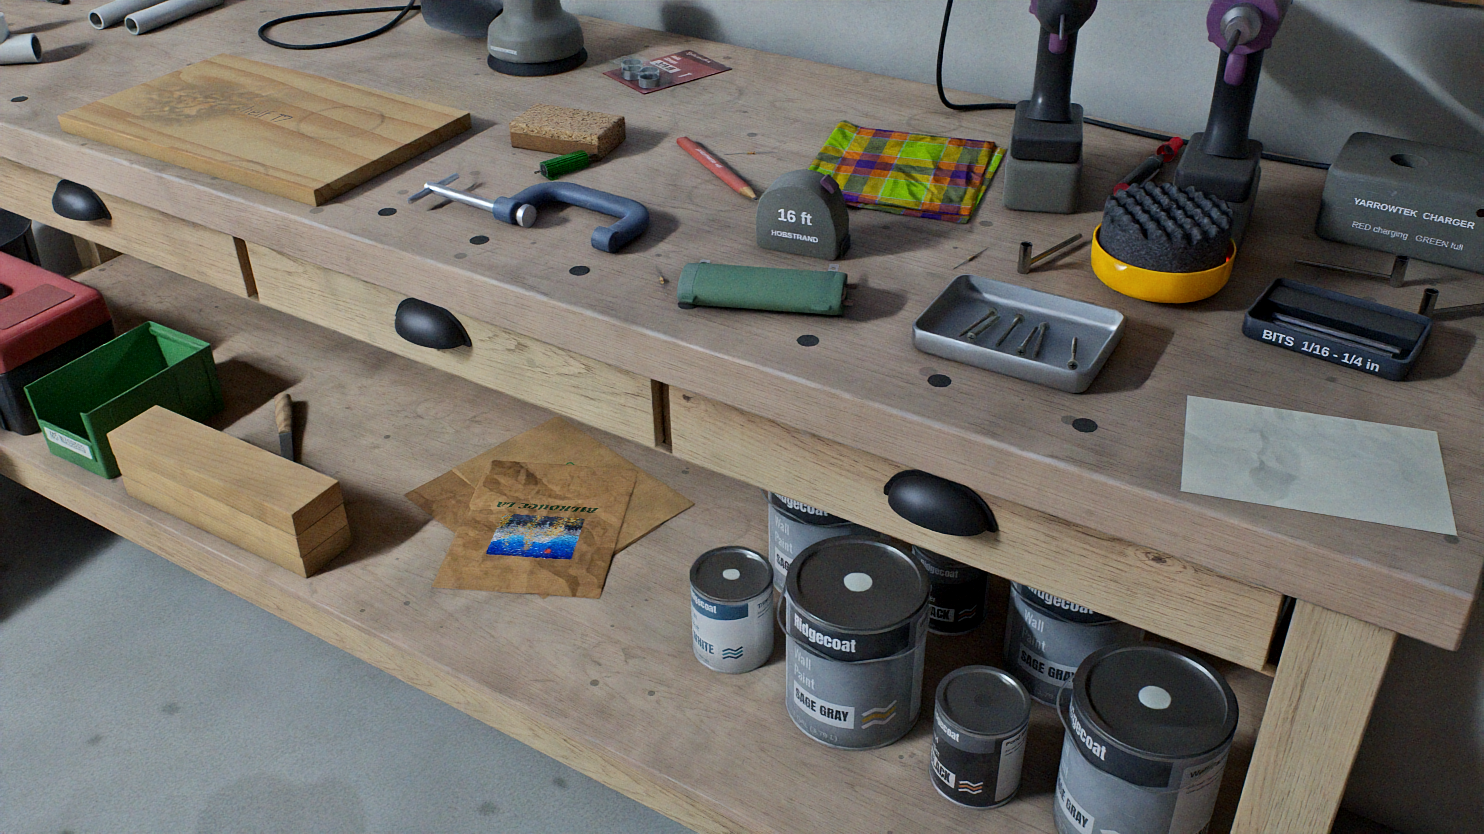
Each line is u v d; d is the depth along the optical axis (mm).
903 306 1170
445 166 1428
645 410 1278
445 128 1477
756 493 2023
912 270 1223
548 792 1871
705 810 1583
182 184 1410
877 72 1663
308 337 2418
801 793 1555
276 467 1902
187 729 1977
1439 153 1250
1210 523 934
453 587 1856
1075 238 1254
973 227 1293
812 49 1696
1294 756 1051
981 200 1342
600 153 1428
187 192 1413
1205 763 1357
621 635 1775
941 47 1474
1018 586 1626
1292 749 1048
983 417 1028
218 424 2194
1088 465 976
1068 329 1128
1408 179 1204
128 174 1457
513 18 1635
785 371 1086
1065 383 1047
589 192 1324
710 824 1592
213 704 2017
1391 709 1712
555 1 1641
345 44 1753
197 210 1419
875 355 1104
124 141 1468
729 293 1149
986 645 1750
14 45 1686
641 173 1407
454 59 1700
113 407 2036
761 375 1096
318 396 2259
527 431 2162
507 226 1309
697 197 1357
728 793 1557
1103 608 1096
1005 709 1497
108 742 1958
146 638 2136
